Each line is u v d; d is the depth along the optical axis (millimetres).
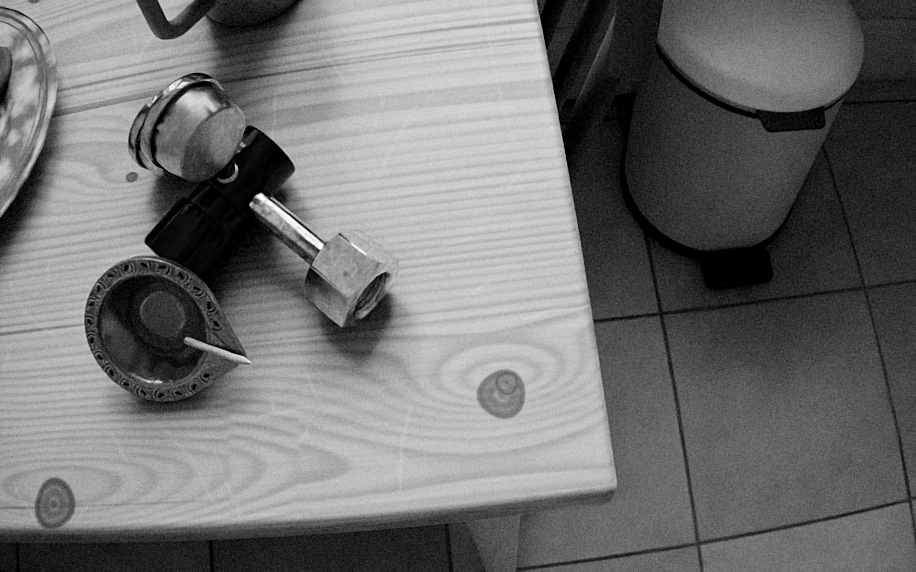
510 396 372
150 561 1073
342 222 408
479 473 360
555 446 363
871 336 1142
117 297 362
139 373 371
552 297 389
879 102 1290
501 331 384
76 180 427
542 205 406
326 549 1074
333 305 367
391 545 1073
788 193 1064
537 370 376
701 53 881
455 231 403
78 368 386
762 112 871
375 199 412
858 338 1142
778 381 1127
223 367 367
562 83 539
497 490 357
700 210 1089
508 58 439
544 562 1055
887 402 1104
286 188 417
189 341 363
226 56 451
